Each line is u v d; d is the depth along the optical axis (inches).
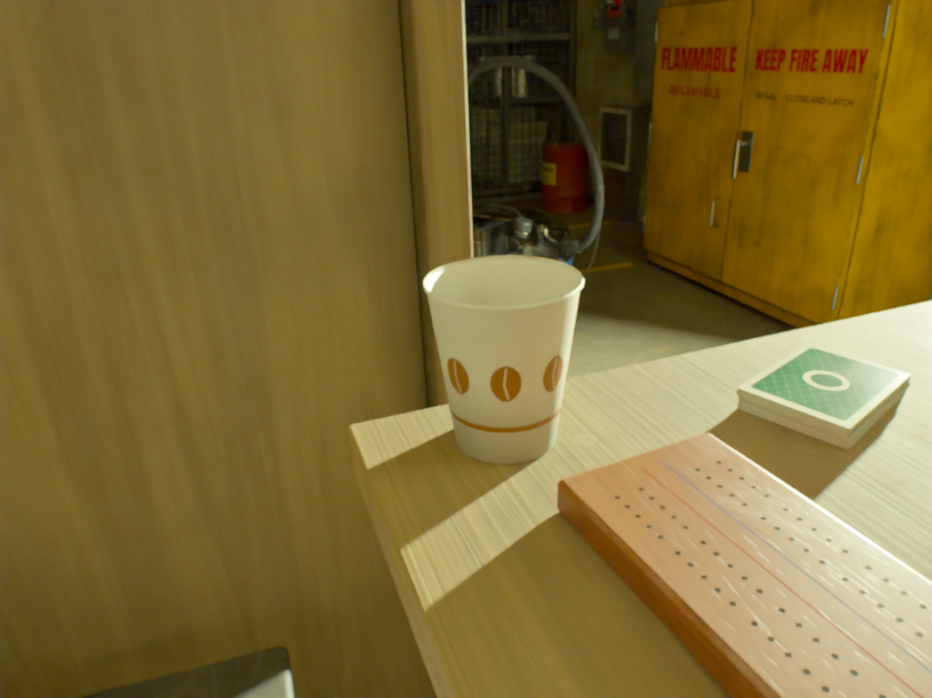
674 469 11.92
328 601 27.31
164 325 20.69
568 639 9.46
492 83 160.73
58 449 21.01
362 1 19.02
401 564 11.19
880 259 81.69
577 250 90.20
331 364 23.21
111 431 21.40
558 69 173.94
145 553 23.54
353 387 23.86
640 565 9.83
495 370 12.31
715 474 11.73
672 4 101.52
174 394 21.67
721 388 16.09
